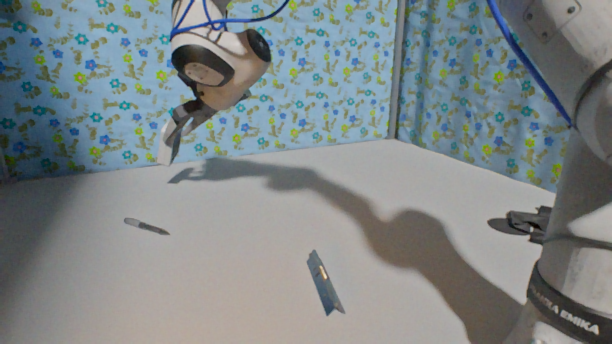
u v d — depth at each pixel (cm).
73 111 107.7
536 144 99.8
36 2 95.8
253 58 61.5
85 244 70.3
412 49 142.0
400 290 56.6
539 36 30.0
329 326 49.0
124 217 82.3
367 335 47.4
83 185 102.9
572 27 27.1
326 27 133.1
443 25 125.3
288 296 55.2
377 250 68.3
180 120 74.2
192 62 58.2
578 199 33.7
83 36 102.4
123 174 112.6
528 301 39.6
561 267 34.0
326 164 122.9
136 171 115.5
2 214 83.5
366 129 156.1
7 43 95.8
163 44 112.2
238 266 63.1
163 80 115.6
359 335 47.4
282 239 72.5
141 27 108.5
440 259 65.2
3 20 93.9
